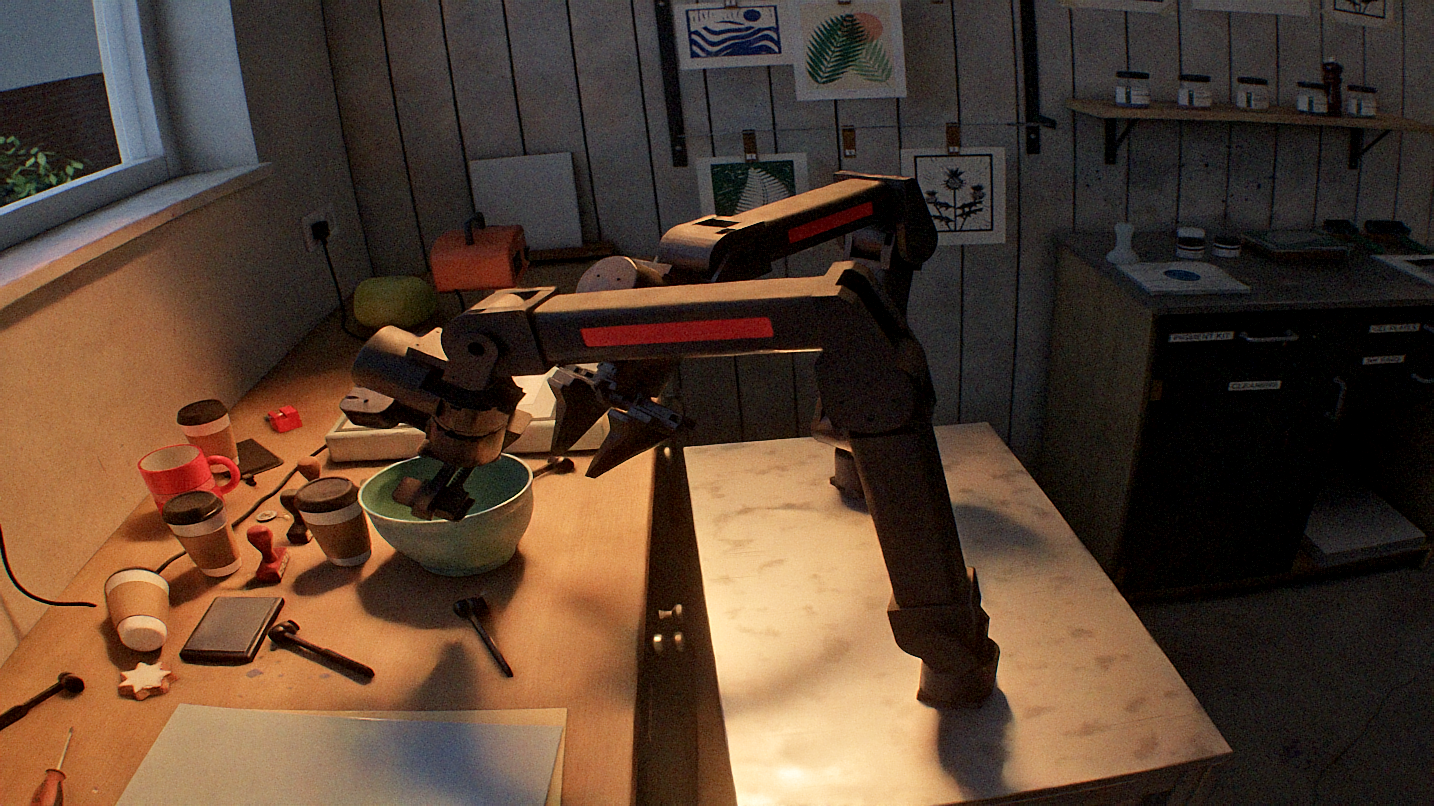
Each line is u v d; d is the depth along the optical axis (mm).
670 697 1297
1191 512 1876
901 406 633
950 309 2226
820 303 607
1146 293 1680
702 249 848
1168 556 1938
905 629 751
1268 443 1791
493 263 1564
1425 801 1333
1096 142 2011
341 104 1941
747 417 2370
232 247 1477
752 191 1945
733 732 786
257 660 830
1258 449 1798
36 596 864
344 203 1992
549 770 685
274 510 1111
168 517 919
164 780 659
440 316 1789
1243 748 1581
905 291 1066
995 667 782
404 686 795
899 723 781
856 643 894
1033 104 1961
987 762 723
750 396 2339
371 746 712
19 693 762
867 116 1985
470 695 782
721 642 910
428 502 783
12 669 798
